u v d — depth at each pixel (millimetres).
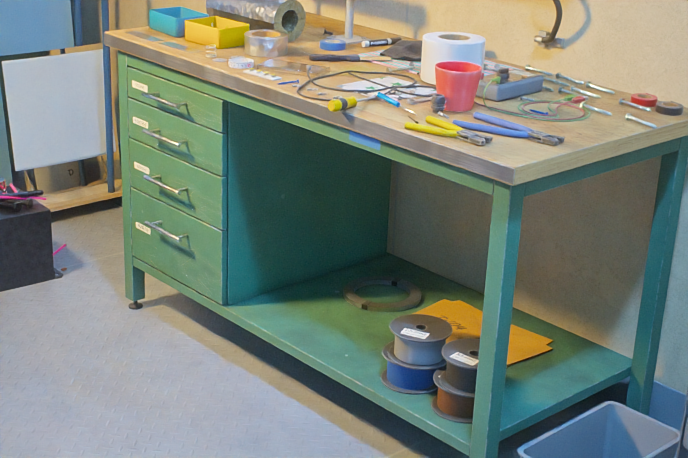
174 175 3227
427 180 3486
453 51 2800
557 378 2884
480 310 3240
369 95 2733
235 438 2903
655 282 2847
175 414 3000
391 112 2606
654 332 2896
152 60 3134
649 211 2923
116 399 3060
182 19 3240
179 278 3324
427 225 3528
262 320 3125
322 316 3163
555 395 2803
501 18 3141
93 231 4166
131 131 3345
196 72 2994
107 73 4186
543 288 3239
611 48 2902
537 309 3272
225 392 3117
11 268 3652
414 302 3243
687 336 2919
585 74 2977
